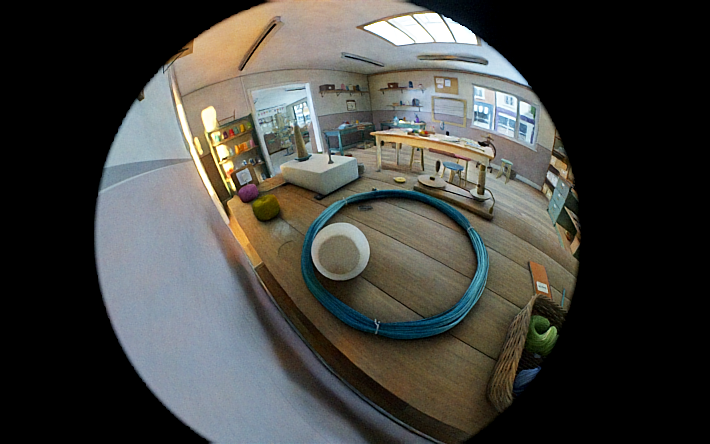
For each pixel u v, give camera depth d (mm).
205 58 657
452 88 2225
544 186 1504
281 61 1711
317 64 2273
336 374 643
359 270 299
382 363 214
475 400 102
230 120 2120
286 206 662
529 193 1711
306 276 345
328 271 287
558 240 794
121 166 58
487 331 192
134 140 83
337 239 280
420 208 517
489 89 1549
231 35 499
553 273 179
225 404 63
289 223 562
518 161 1983
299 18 587
